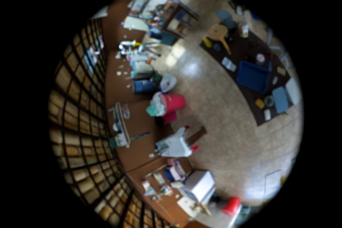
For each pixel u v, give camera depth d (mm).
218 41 549
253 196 694
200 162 2212
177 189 1786
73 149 400
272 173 499
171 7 633
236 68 539
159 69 2718
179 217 1141
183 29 1340
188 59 1722
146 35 2970
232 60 538
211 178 1847
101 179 669
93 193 300
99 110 1666
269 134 735
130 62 2906
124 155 1612
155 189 1524
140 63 2643
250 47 341
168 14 807
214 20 810
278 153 514
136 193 1380
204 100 1726
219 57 624
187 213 1321
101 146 1253
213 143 1759
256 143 955
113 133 1693
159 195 1455
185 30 1432
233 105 1258
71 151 346
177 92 2310
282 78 200
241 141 1216
